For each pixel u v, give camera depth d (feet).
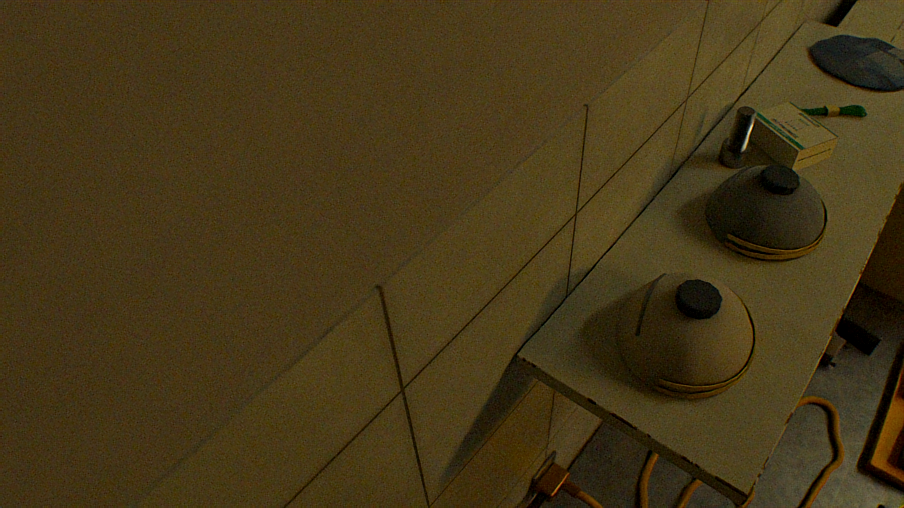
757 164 2.201
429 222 1.115
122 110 0.590
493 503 2.346
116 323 0.695
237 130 0.709
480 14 0.957
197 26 0.611
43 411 0.667
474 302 1.388
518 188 1.303
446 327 1.336
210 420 0.896
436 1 0.867
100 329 0.682
